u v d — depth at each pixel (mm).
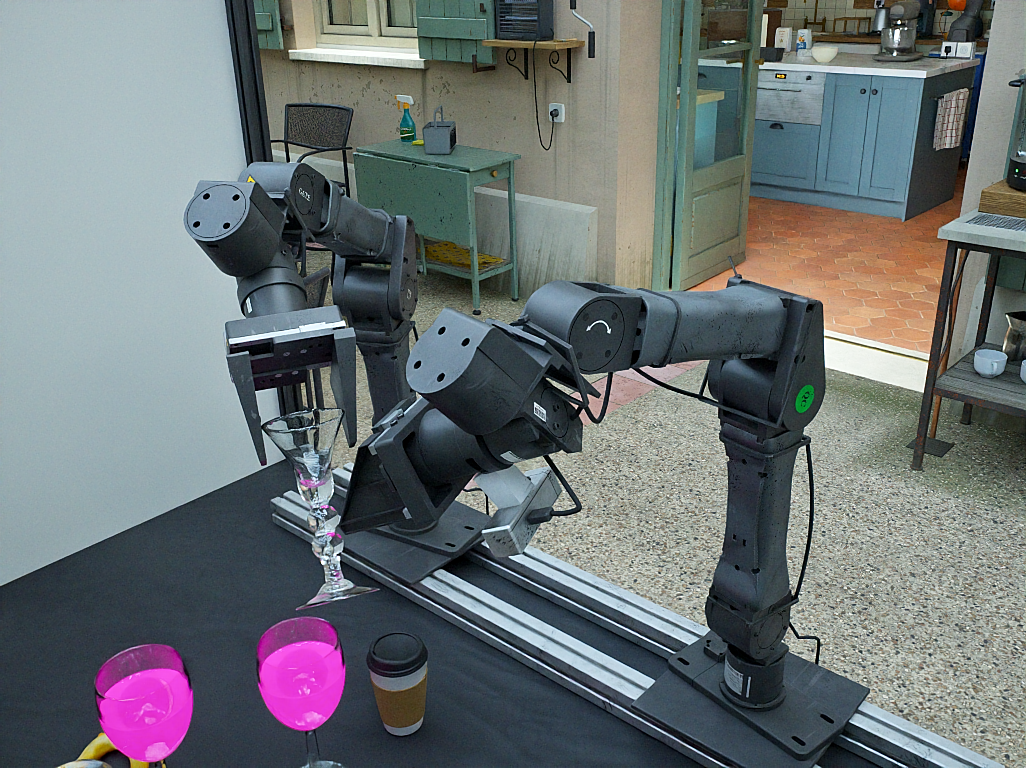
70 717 1098
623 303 698
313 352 855
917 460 3096
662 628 1158
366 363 1194
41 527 1361
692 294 779
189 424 1503
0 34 1165
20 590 1327
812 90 6143
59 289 1296
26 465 1322
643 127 4370
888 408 3536
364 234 1049
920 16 8036
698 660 1080
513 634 1157
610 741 1046
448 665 1165
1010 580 2550
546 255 4640
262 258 843
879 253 5383
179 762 1032
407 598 1291
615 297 691
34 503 1345
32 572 1366
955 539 2735
